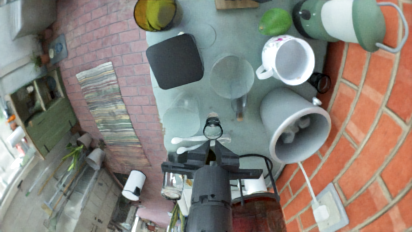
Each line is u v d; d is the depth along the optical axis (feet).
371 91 0.450
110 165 6.717
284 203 1.474
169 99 1.181
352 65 0.588
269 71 0.761
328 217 0.634
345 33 0.376
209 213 0.448
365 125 0.514
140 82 4.020
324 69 0.927
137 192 5.596
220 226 0.406
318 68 0.922
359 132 0.566
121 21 2.950
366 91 0.494
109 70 3.755
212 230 0.374
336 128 0.812
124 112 4.626
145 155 5.866
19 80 2.124
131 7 2.743
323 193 0.808
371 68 0.419
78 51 3.325
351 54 0.572
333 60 0.782
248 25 0.821
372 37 0.232
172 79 0.904
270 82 1.046
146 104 4.443
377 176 0.356
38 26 1.919
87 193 4.930
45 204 2.695
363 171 0.481
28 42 2.076
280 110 0.833
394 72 0.244
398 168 0.206
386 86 0.321
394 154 0.257
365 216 0.336
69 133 5.376
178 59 0.827
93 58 3.520
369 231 0.245
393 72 0.252
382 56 0.304
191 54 0.811
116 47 3.380
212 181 0.583
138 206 10.027
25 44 1.952
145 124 4.909
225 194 0.544
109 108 4.573
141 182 6.329
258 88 1.084
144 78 3.946
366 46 0.285
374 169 0.391
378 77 0.374
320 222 0.699
